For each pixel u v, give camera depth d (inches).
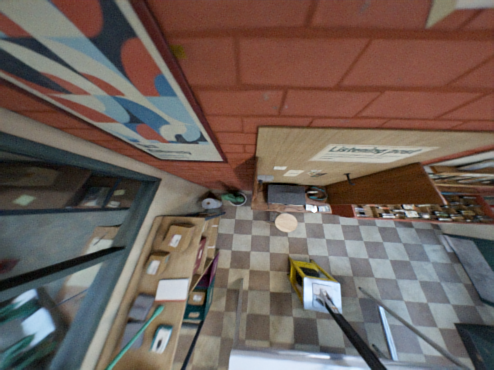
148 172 29.80
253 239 62.60
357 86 8.60
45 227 66.59
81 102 10.88
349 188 32.52
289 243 61.59
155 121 13.03
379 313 44.74
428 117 11.03
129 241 26.01
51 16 5.75
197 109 10.74
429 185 17.95
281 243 61.62
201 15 5.61
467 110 10.03
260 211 68.77
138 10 5.28
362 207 37.79
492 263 49.38
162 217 34.94
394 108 10.22
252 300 52.29
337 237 62.46
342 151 17.07
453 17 5.34
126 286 26.31
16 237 64.57
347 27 5.80
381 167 22.68
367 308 50.69
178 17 5.70
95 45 6.76
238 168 29.27
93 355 21.25
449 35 5.94
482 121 11.27
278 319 49.64
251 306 51.47
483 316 49.19
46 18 5.82
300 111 10.94
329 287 39.88
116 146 20.24
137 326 24.89
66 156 16.41
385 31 5.90
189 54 7.14
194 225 34.08
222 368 44.28
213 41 6.52
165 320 25.81
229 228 65.06
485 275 50.61
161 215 35.27
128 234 26.55
